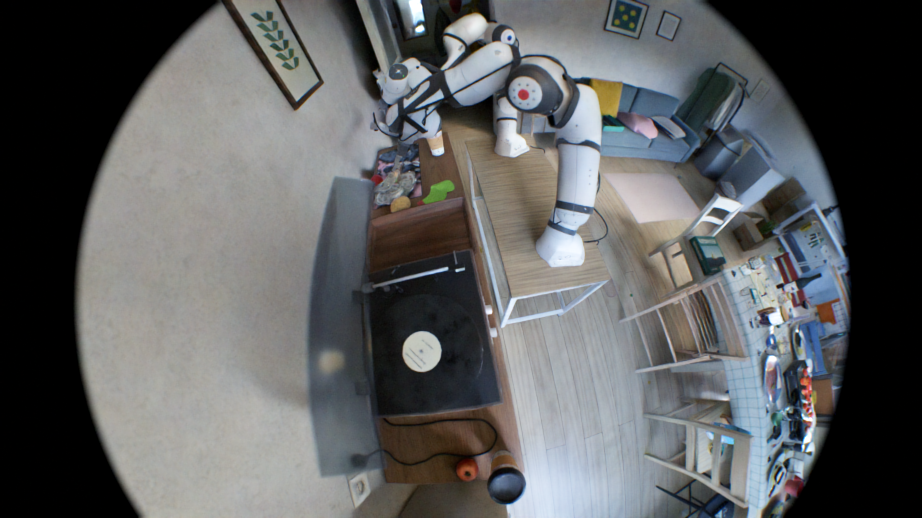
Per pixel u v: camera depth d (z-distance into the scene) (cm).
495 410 52.7
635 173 176.4
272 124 28.5
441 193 78.6
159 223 10.2
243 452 17.4
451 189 78.6
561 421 118.8
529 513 99.5
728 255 130.9
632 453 101.6
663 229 151.1
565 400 122.9
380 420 55.1
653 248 146.7
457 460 49.3
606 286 142.8
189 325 14.8
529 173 98.4
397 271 58.4
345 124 64.3
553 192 92.5
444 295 54.3
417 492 61.9
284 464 23.4
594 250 80.3
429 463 49.7
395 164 72.1
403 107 41.2
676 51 71.5
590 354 129.7
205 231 17.7
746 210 134.9
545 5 70.7
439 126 52.9
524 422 122.2
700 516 43.5
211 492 9.9
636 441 103.9
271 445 22.7
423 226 73.8
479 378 46.9
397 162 71.1
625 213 161.1
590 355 129.5
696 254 94.5
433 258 58.2
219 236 20.4
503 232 87.9
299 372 35.0
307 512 22.4
